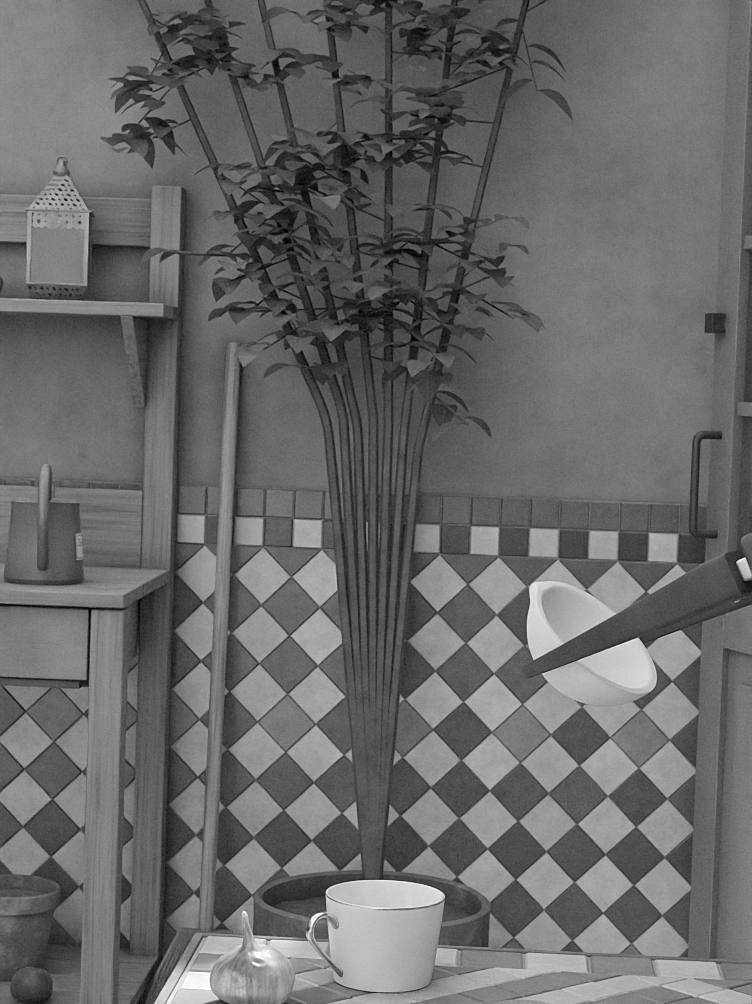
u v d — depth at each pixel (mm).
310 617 3722
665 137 3649
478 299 3497
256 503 3717
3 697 3761
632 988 1612
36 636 3269
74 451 3738
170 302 3655
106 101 3705
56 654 3268
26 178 3720
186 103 3584
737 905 3458
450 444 3698
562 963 1673
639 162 3654
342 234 3691
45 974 3411
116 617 3252
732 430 3494
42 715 3758
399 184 3681
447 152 3522
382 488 3571
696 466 3514
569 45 3652
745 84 3470
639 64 3646
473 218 3561
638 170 3655
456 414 3527
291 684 3729
